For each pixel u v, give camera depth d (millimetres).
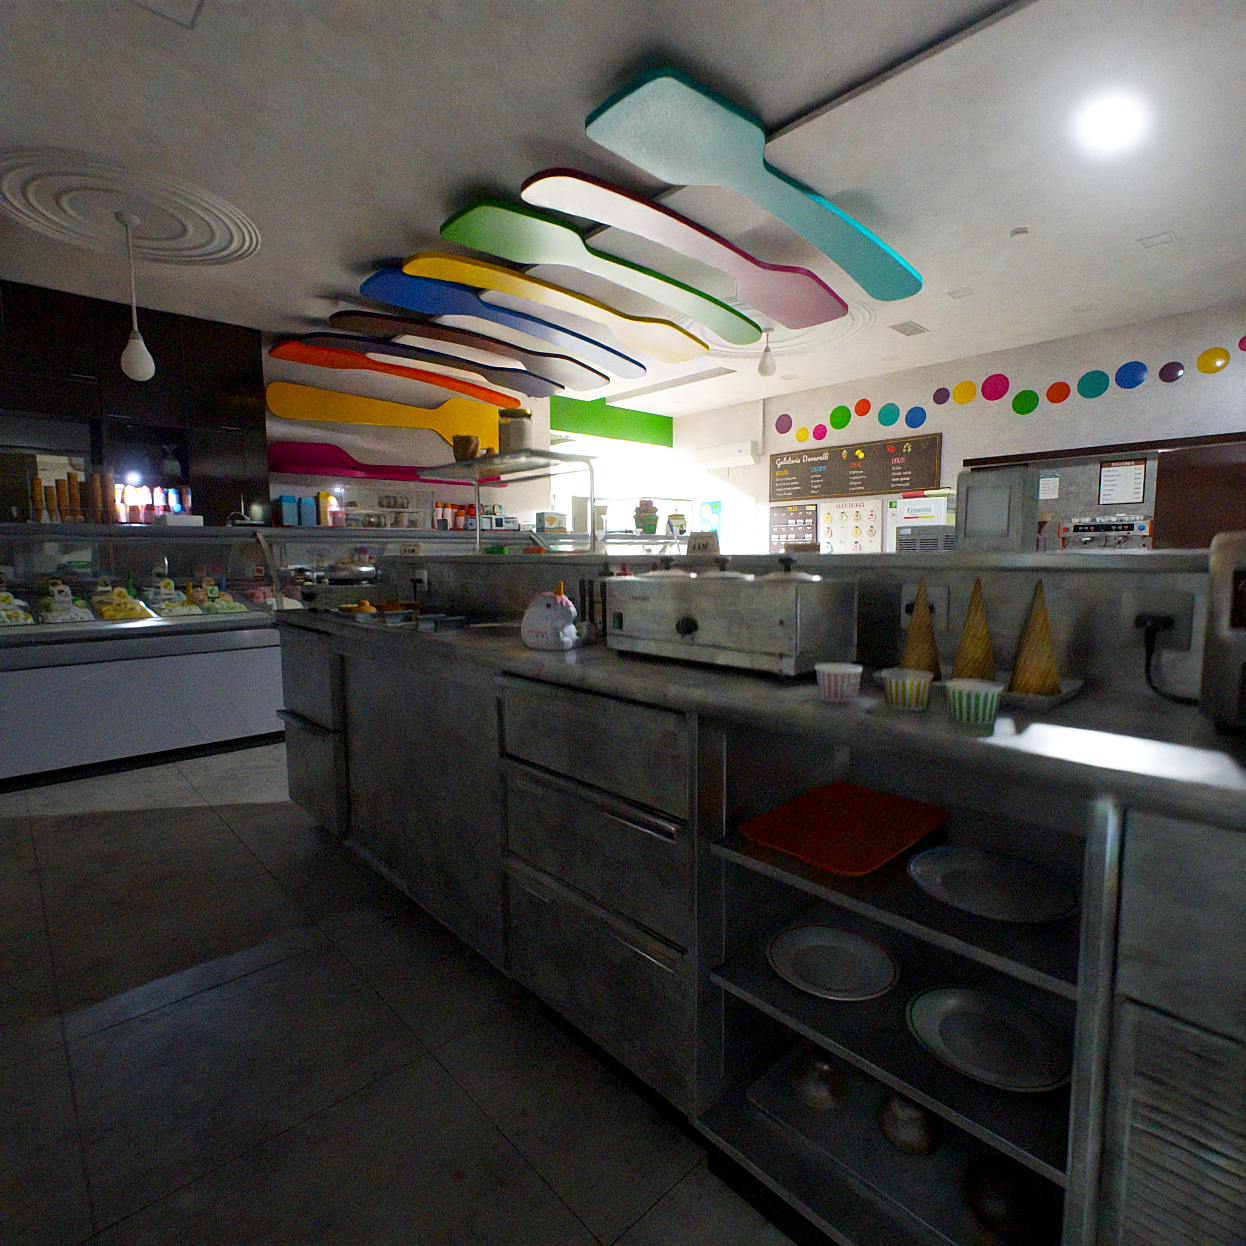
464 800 1713
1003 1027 1017
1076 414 6820
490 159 3527
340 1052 1530
